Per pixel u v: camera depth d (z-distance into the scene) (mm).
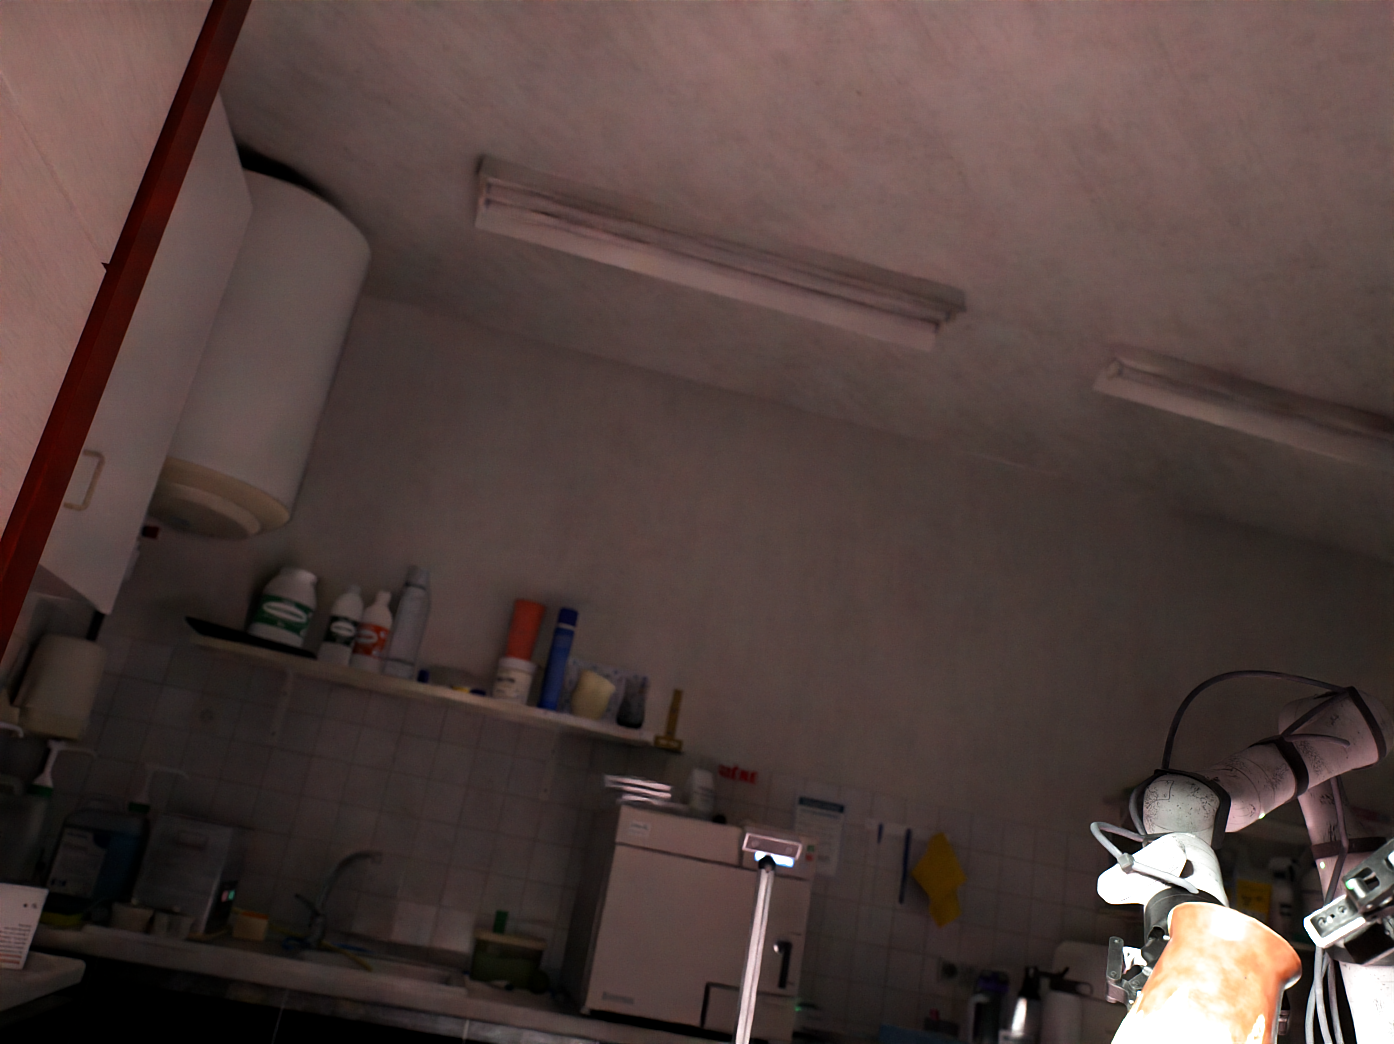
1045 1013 2844
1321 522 3828
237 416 2547
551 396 3534
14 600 1270
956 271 2802
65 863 2728
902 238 2711
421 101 2544
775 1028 2602
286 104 2644
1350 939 843
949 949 3318
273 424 2613
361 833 3061
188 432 2487
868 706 3478
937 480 3746
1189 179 2335
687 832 2681
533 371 3544
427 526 3338
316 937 2809
